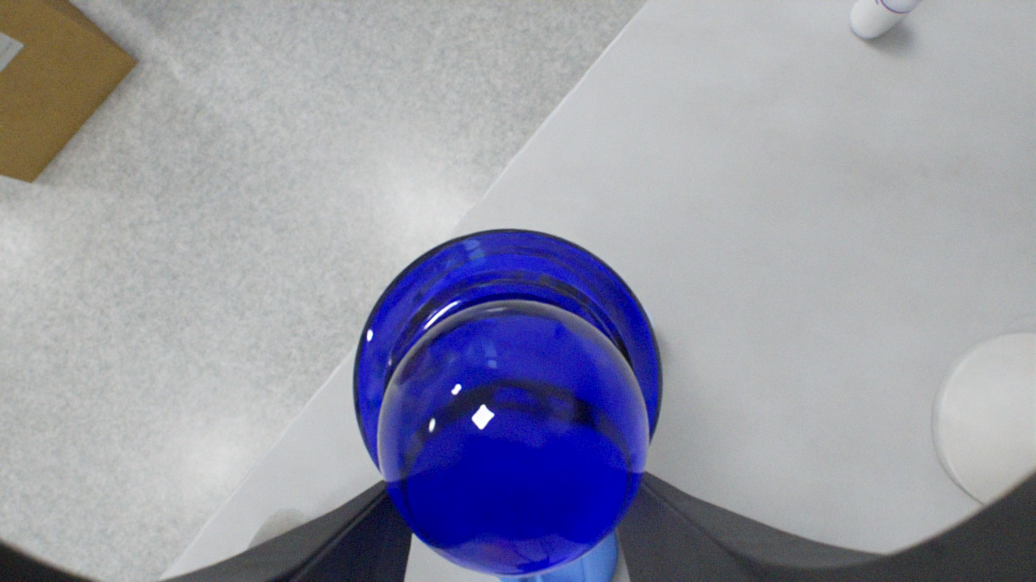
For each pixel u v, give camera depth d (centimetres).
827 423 34.8
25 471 124.2
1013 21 35.7
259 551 7.6
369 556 9.6
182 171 126.3
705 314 35.1
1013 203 35.3
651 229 35.3
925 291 35.1
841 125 35.5
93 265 125.7
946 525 34.6
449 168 126.2
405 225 125.8
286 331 125.1
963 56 35.6
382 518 10.4
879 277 35.1
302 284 125.4
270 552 7.5
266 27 127.4
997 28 35.7
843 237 35.2
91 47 115.4
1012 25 35.7
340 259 125.6
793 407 34.9
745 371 35.0
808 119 35.5
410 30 127.3
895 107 35.5
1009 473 31.7
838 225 35.3
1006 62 35.6
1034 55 35.6
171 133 126.6
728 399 34.9
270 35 127.3
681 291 35.1
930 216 35.3
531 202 35.3
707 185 35.4
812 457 34.8
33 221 126.0
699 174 35.4
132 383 124.8
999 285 35.1
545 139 35.5
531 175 35.4
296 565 6.9
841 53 35.6
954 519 34.6
